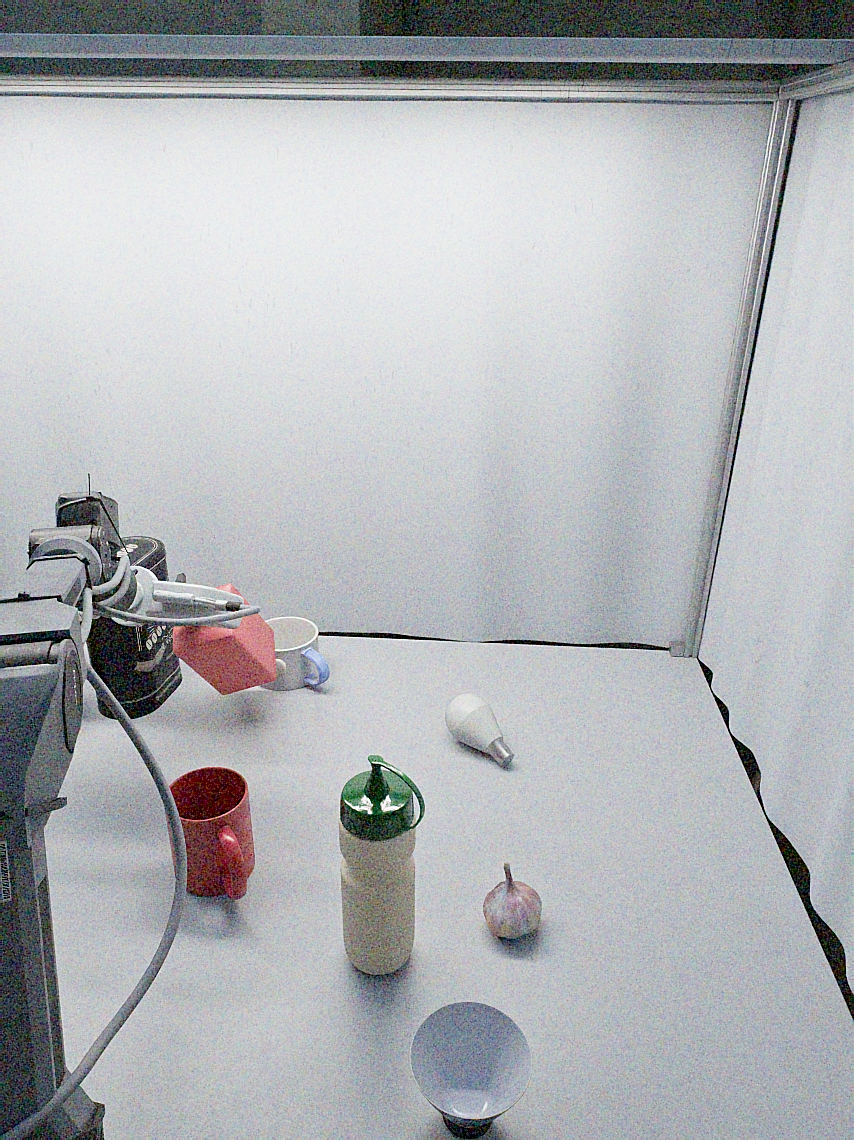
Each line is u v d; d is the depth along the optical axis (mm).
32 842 437
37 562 662
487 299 1075
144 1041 694
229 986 741
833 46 759
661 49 768
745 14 1483
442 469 1179
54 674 465
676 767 1022
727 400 1087
